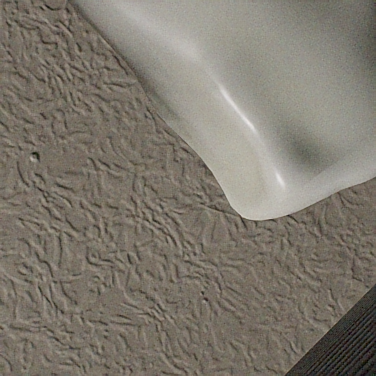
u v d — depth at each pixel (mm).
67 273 262
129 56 144
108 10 137
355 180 137
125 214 265
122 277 266
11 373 259
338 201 281
